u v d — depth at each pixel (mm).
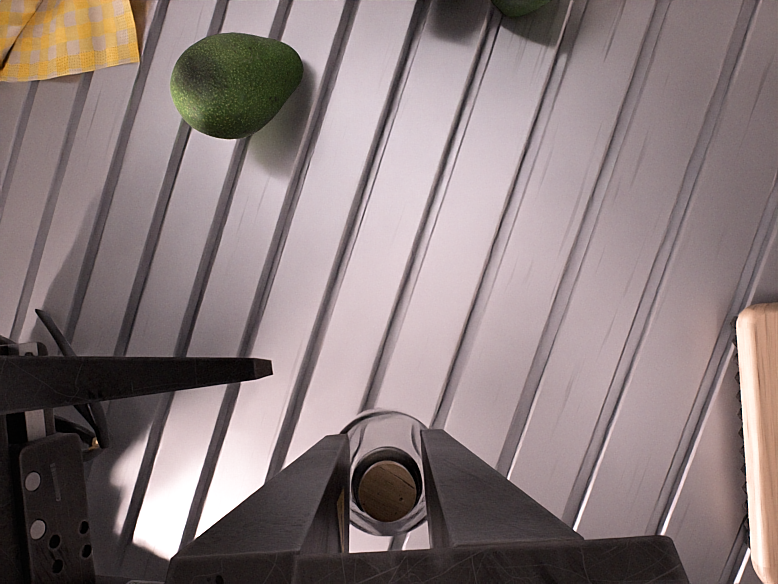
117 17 462
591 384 387
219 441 463
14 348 195
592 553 79
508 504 103
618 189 383
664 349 376
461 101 408
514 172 398
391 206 418
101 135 475
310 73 432
